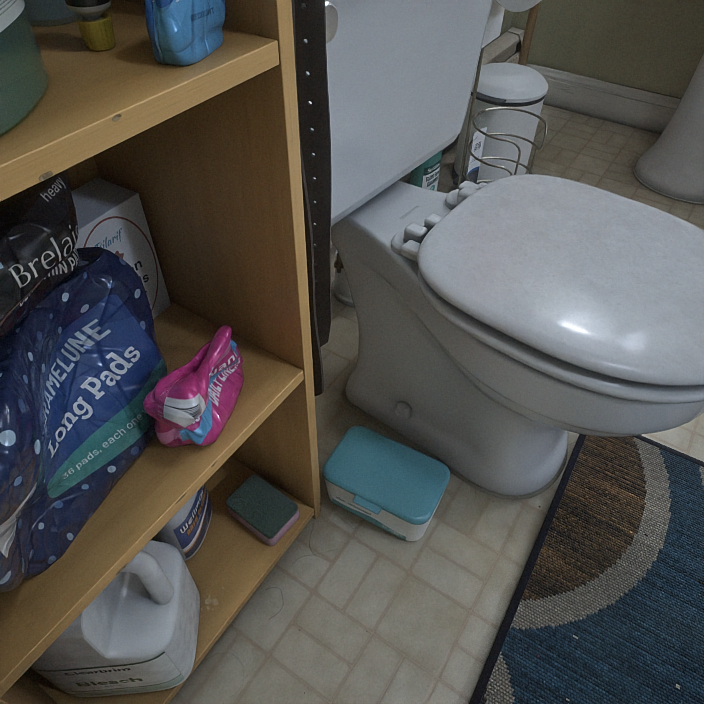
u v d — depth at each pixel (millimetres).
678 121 1515
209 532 847
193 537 793
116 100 321
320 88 482
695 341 595
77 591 470
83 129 298
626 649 767
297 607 809
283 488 895
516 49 1938
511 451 862
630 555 857
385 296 867
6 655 436
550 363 605
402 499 834
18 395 367
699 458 991
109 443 512
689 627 788
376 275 854
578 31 1804
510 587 832
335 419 1037
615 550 862
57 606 461
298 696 733
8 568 399
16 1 292
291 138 447
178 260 647
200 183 538
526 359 615
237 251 572
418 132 815
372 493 841
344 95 637
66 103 318
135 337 532
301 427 732
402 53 685
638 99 1817
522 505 924
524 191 794
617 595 816
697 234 731
